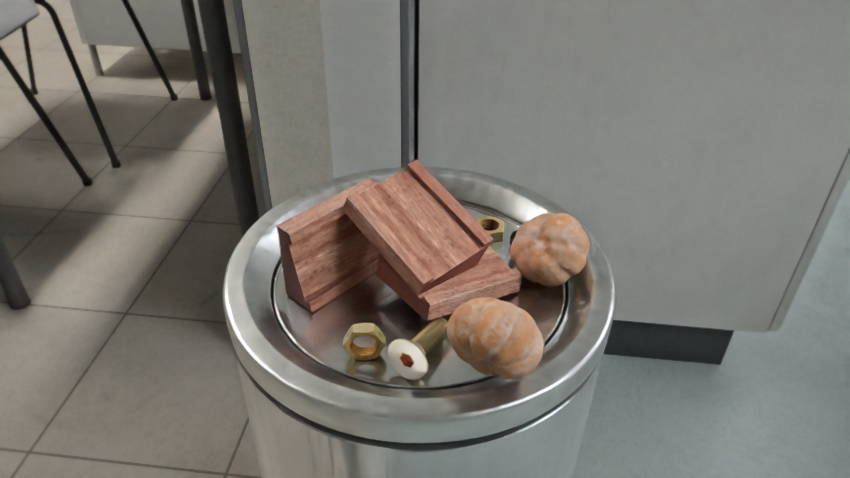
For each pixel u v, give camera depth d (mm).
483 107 982
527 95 963
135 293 1386
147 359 1238
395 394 416
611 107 959
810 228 1041
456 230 489
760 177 999
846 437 1121
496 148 1020
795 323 1344
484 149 1023
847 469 1071
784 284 1110
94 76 2282
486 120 994
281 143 942
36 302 1359
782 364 1253
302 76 877
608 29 894
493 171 1045
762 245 1070
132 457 1068
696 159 993
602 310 476
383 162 941
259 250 531
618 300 1171
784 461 1081
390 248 468
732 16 866
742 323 1170
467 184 618
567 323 478
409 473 429
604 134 986
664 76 924
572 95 955
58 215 1609
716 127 959
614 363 1249
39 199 1664
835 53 879
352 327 446
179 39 2150
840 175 984
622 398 1181
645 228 1076
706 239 1075
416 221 488
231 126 1031
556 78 943
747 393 1195
